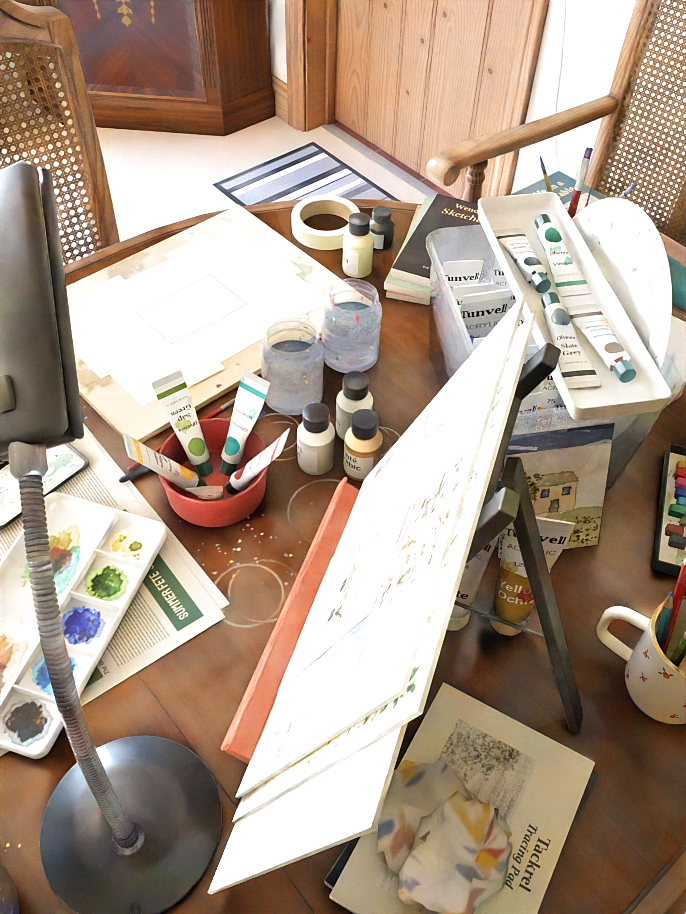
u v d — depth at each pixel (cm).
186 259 121.5
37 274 53.4
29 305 52.9
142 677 82.8
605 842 74.3
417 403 106.4
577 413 80.9
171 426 103.0
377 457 96.1
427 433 74.2
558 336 87.1
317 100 277.6
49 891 70.8
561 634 71.6
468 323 95.0
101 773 59.3
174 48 260.9
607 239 95.1
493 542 74.4
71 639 84.5
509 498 50.6
